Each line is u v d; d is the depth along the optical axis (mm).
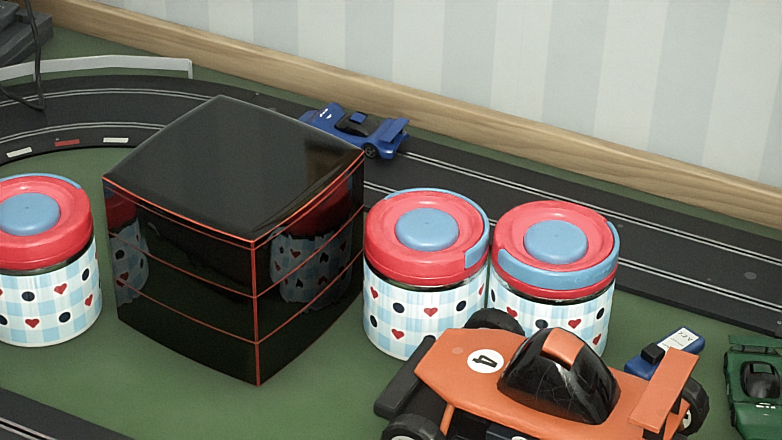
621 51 1701
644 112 1731
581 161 1764
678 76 1685
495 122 1789
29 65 1887
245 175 1436
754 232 1689
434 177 1748
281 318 1446
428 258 1424
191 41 1936
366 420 1434
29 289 1459
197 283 1425
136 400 1449
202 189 1415
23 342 1500
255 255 1369
